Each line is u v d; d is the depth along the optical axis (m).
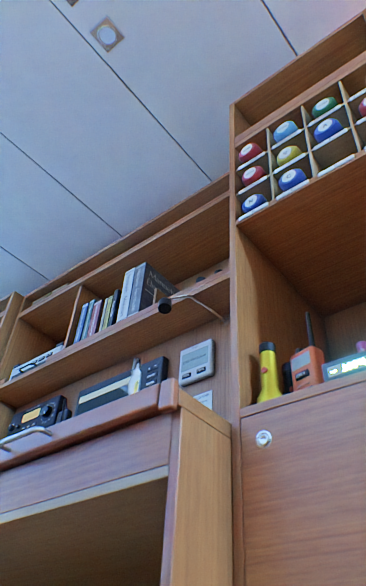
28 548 1.041
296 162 1.213
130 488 0.772
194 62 1.689
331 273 1.319
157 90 1.766
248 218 1.195
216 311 1.568
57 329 2.323
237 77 1.718
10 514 0.924
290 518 0.720
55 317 2.256
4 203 2.182
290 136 1.277
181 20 1.596
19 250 2.390
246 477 0.802
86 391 1.785
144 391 0.829
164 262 1.956
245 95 1.570
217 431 0.842
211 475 0.782
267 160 1.332
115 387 1.684
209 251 1.899
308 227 1.206
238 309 1.043
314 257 1.279
